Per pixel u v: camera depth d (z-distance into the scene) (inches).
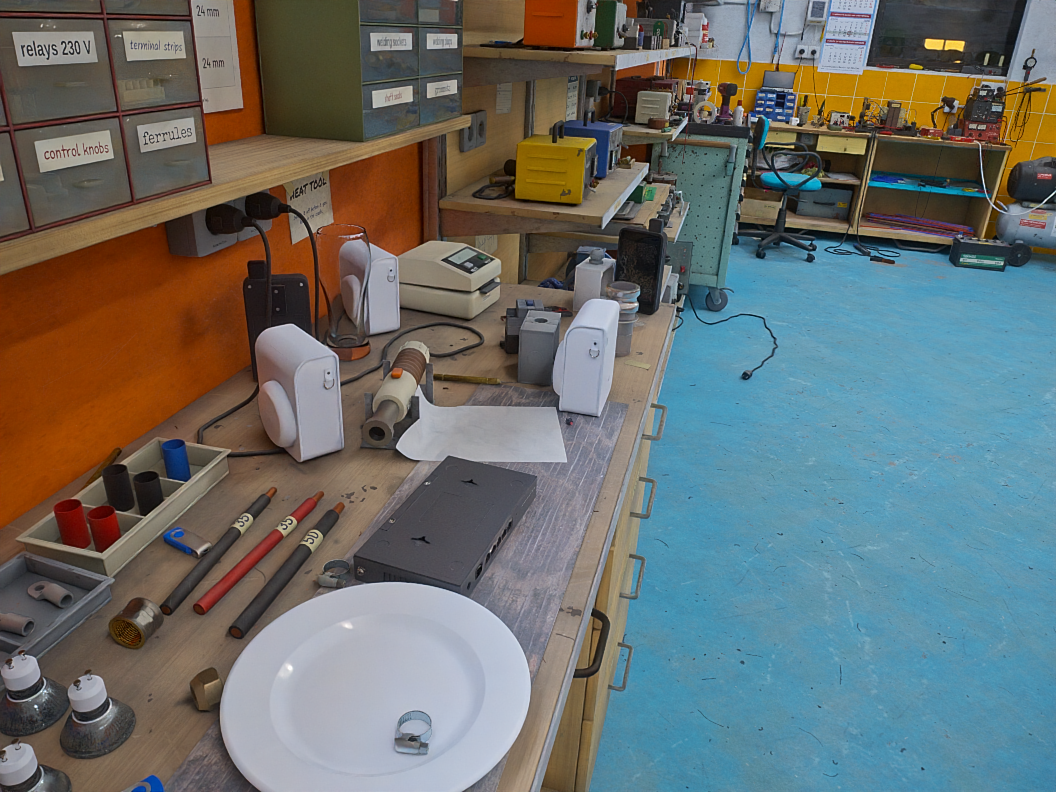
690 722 65.83
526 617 26.76
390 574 27.37
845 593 82.19
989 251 205.56
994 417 123.44
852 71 225.40
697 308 166.04
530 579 28.62
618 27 69.95
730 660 72.65
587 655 45.74
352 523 31.45
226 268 42.49
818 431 116.26
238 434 37.65
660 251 53.91
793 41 226.65
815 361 141.68
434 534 29.01
